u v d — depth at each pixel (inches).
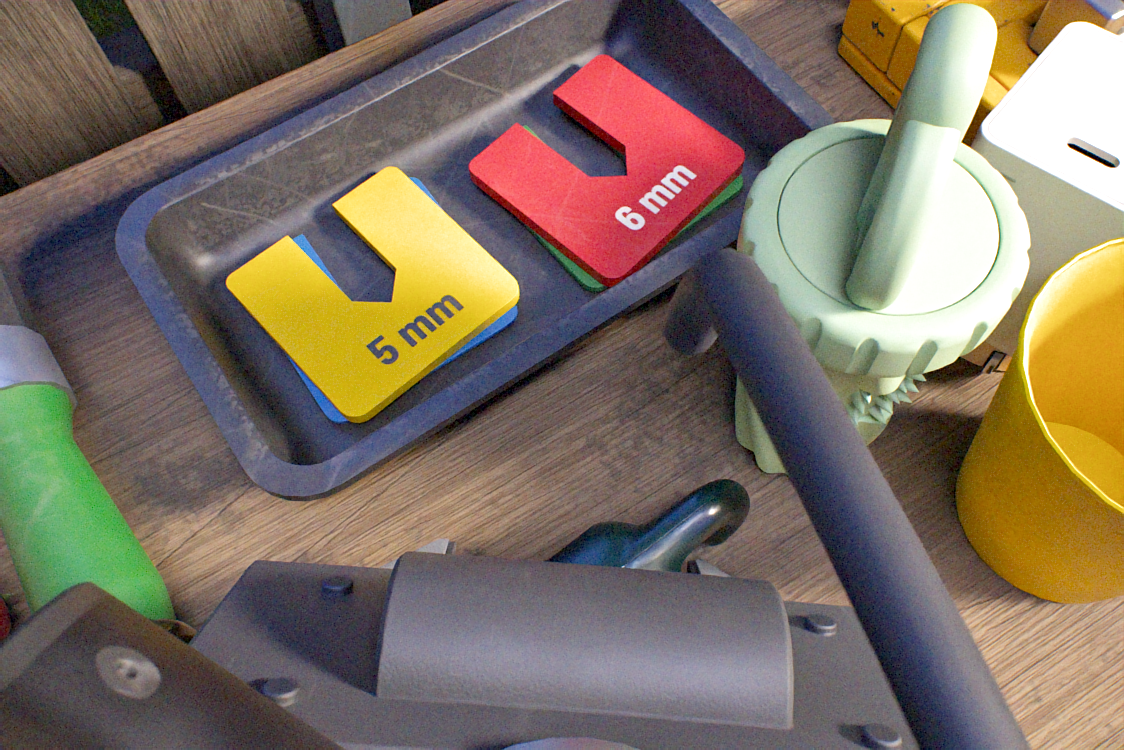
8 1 22.59
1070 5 12.24
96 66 24.89
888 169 7.36
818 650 7.65
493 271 12.88
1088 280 9.65
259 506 11.96
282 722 3.97
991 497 10.38
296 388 12.53
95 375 12.82
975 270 8.24
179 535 11.83
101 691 3.44
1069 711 10.72
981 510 10.79
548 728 6.31
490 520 11.80
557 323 11.64
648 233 12.99
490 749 6.05
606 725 6.40
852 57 14.61
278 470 10.89
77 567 10.47
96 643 3.60
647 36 14.77
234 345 12.62
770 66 13.33
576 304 12.98
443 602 6.72
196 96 27.07
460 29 15.38
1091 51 10.43
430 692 6.51
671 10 14.12
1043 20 12.68
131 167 14.31
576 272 13.02
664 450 12.15
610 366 12.69
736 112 13.86
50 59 24.13
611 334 12.90
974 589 11.31
